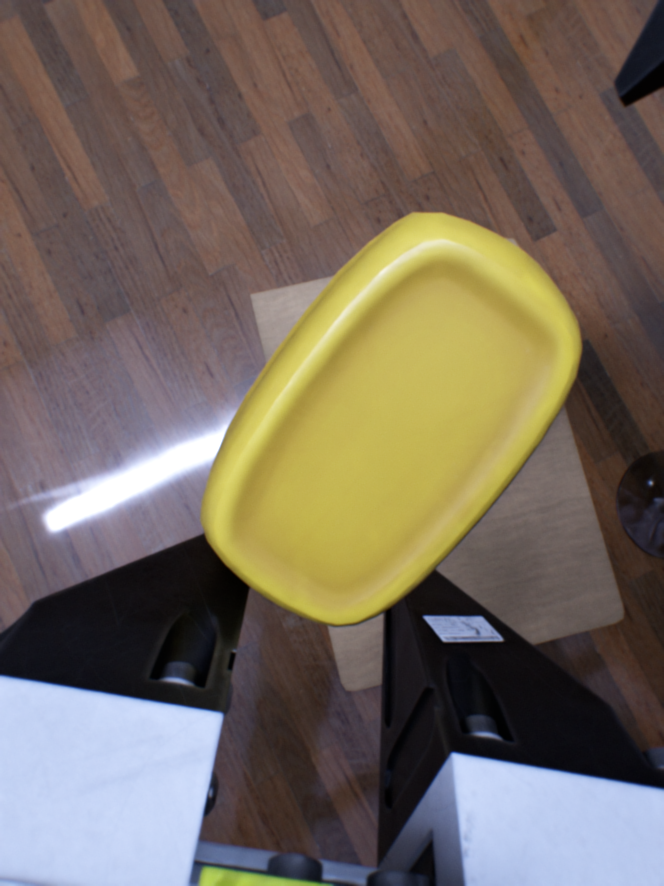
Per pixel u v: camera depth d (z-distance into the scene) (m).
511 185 0.349
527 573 0.318
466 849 0.072
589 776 0.085
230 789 0.305
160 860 0.065
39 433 0.323
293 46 0.356
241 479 0.096
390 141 0.350
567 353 0.091
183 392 0.329
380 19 0.359
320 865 0.061
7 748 0.070
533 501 0.323
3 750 0.070
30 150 0.343
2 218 0.337
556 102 0.356
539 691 0.101
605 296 0.343
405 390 0.094
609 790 0.082
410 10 0.361
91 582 0.103
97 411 0.326
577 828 0.077
